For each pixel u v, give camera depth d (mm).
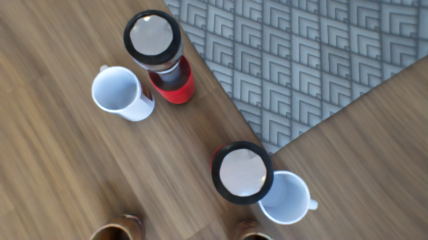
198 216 488
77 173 503
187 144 511
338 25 547
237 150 255
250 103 515
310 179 498
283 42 541
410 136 511
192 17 548
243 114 512
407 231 483
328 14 551
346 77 523
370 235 481
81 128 517
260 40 542
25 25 555
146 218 488
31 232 486
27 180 501
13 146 512
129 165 504
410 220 486
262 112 512
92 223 487
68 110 524
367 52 533
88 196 495
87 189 497
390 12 547
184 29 543
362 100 524
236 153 255
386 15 546
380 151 507
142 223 462
